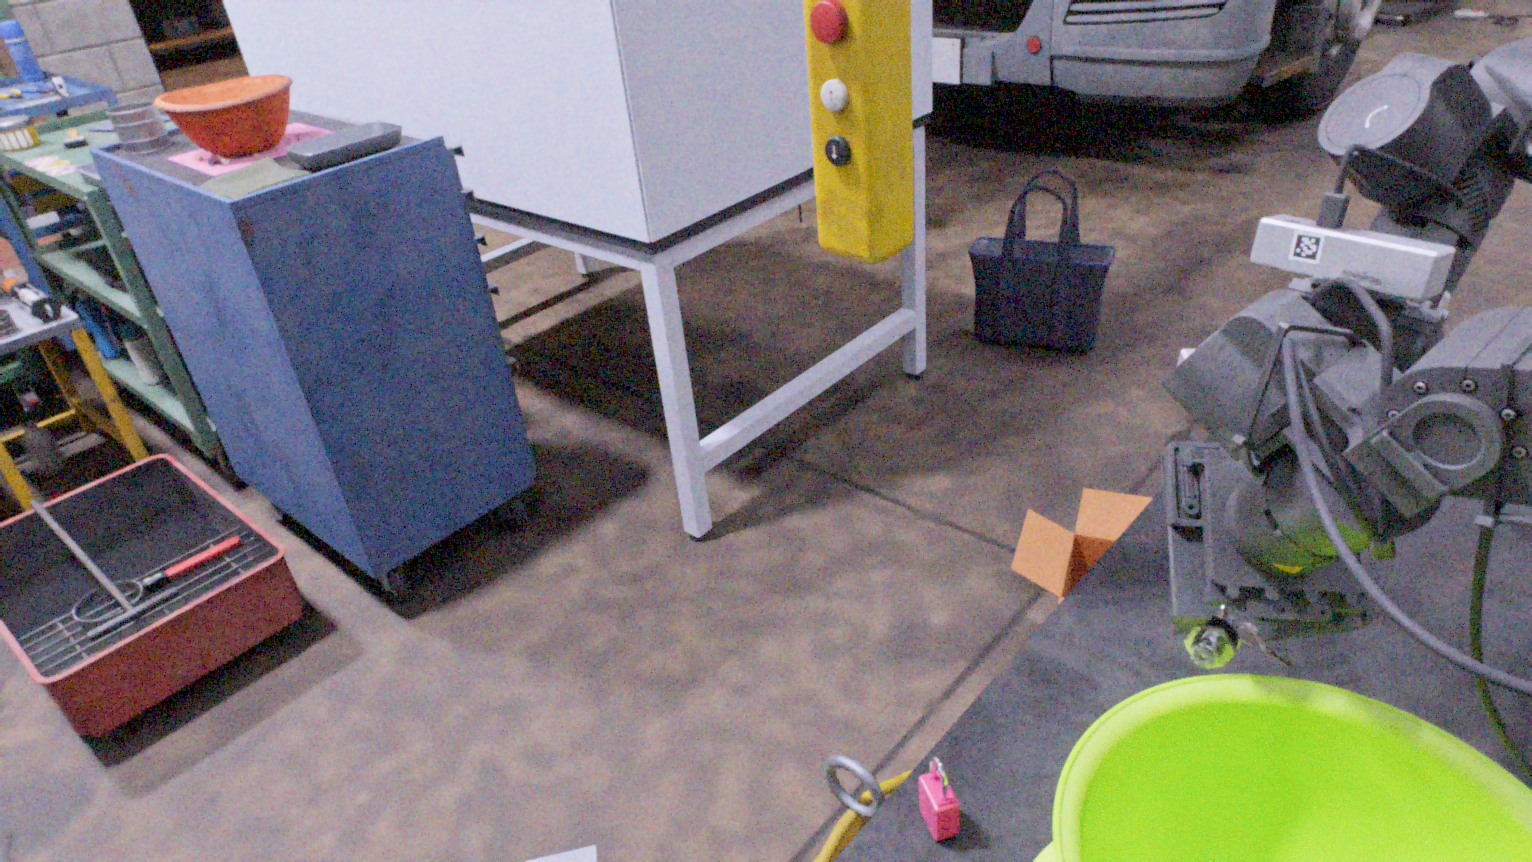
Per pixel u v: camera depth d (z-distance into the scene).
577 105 1.879
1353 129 0.569
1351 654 0.781
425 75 2.173
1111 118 4.852
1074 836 0.501
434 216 1.979
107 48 4.432
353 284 1.896
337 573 2.379
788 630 2.073
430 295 2.024
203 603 1.979
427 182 1.946
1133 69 3.742
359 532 2.065
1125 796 0.582
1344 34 4.320
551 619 2.170
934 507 2.380
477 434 2.212
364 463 2.026
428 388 2.085
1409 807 0.547
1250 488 0.525
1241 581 0.543
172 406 2.818
